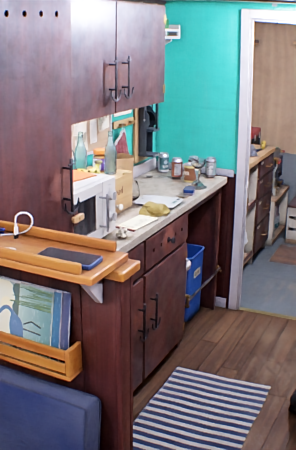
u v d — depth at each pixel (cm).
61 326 148.3
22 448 154.8
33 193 191.7
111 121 330.3
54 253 139.0
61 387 154.4
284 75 522.7
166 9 362.3
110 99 258.9
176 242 312.1
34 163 189.8
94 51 240.5
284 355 338.7
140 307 282.0
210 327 374.8
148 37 283.1
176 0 353.8
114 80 259.5
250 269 465.4
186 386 308.8
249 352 343.3
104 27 244.5
